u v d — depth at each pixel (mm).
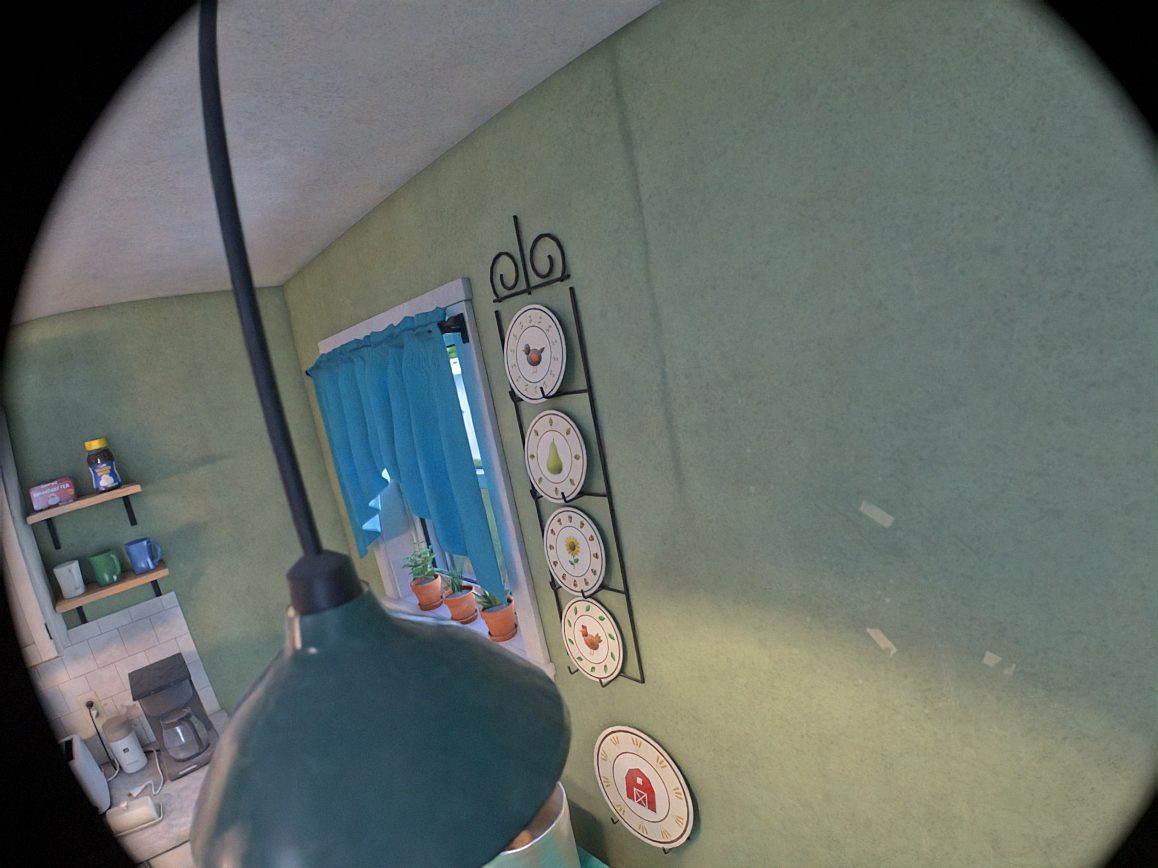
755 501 842
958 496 643
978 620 661
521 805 378
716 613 958
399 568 1949
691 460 904
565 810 1075
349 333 1614
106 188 828
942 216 573
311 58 675
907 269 615
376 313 1511
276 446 400
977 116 519
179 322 1740
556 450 1093
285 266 1739
